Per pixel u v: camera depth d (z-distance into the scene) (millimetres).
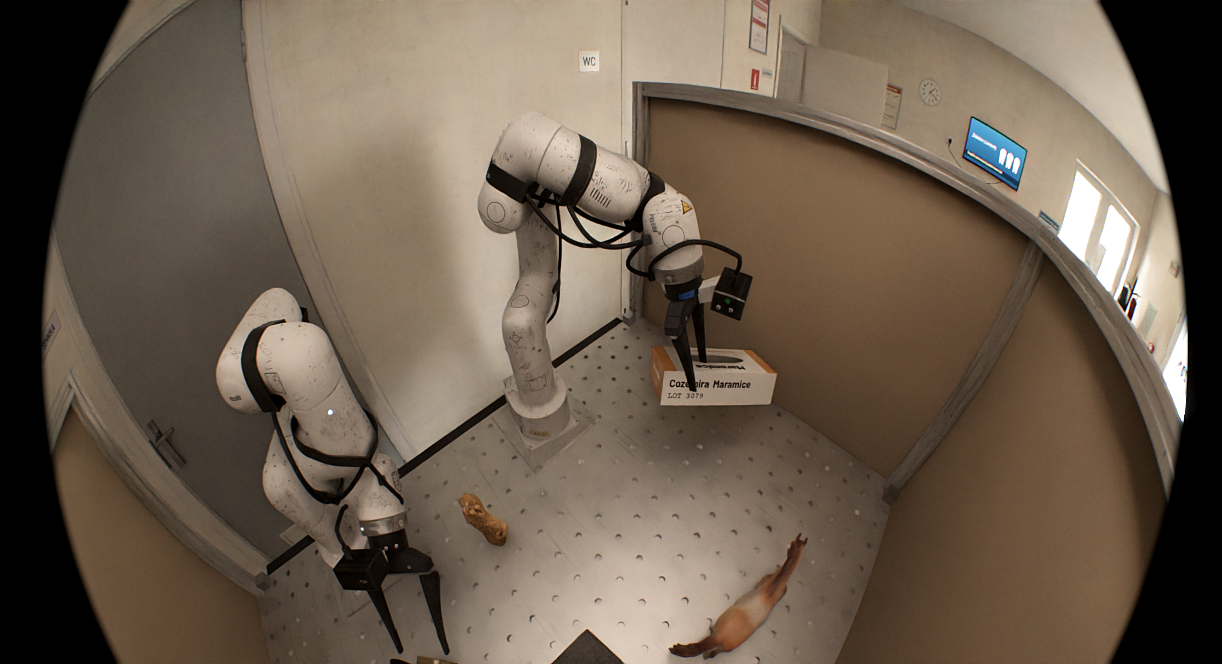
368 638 377
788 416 741
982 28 998
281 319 267
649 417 755
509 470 657
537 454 675
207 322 514
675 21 1318
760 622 351
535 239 590
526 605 469
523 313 548
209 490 578
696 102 589
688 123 626
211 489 586
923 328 436
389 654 367
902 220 404
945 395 431
